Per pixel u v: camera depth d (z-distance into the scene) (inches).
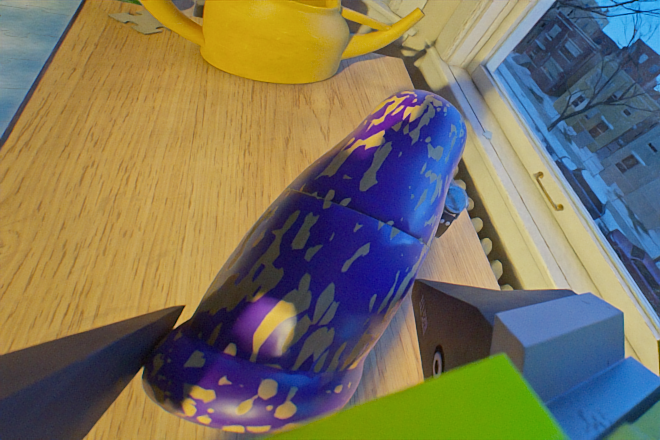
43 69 8.00
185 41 11.36
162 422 5.62
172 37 11.12
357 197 2.81
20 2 8.63
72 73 8.36
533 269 22.95
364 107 15.63
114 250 6.67
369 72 18.15
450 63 34.74
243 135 10.37
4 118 6.88
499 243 26.67
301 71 13.04
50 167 6.88
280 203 2.76
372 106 16.12
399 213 2.99
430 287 3.15
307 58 12.67
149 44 10.37
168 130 8.97
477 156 28.70
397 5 33.75
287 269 2.29
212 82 10.95
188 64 10.81
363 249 2.60
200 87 10.53
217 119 10.16
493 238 27.27
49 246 6.13
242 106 11.09
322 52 13.04
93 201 6.97
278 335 2.09
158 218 7.50
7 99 7.12
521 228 22.65
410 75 40.86
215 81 11.06
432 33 36.48
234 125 10.40
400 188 3.13
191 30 10.25
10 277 5.60
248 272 2.27
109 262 6.51
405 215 3.04
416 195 3.26
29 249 5.95
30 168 6.67
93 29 9.50
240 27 10.31
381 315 2.70
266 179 9.88
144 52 10.07
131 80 9.23
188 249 7.48
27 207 6.28
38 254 5.98
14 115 7.04
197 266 7.38
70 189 6.86
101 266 6.40
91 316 5.90
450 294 2.72
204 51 11.01
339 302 2.36
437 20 35.33
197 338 2.05
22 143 6.85
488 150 26.88
